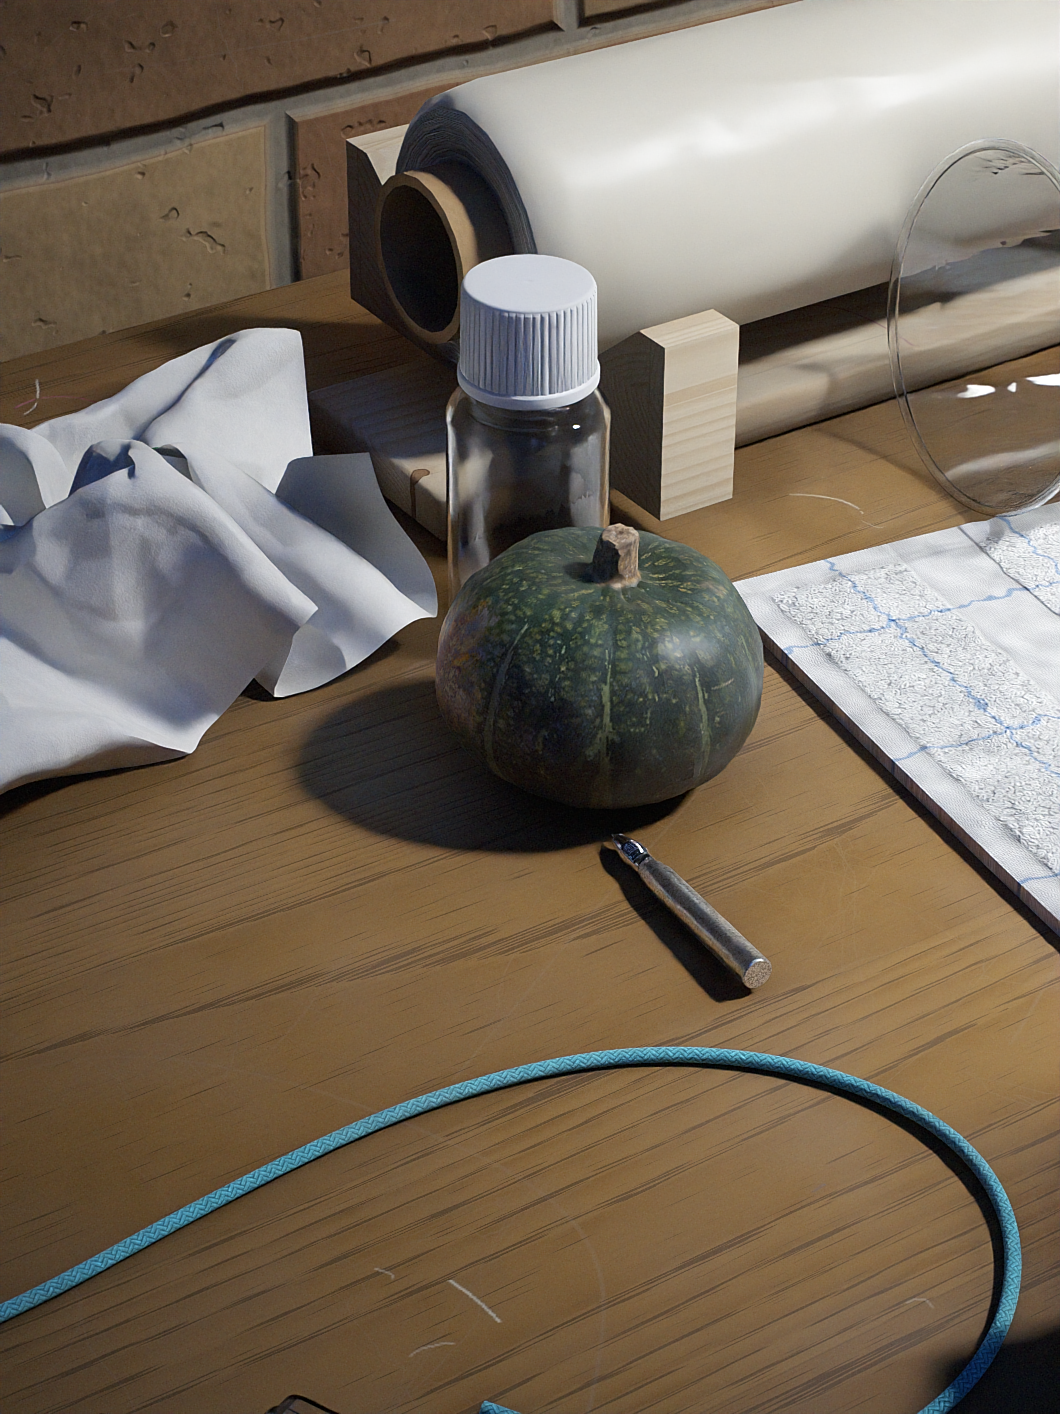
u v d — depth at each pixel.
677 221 0.796
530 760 0.688
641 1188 0.604
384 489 0.823
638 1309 0.577
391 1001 0.652
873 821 0.706
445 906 0.679
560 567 0.701
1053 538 0.803
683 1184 0.605
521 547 0.710
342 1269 0.586
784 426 0.854
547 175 0.781
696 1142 0.615
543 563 0.701
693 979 0.658
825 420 0.865
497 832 0.702
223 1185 0.605
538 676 0.682
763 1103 0.625
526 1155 0.612
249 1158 0.611
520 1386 0.561
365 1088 0.629
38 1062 0.635
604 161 0.788
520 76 0.803
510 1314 0.576
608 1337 0.571
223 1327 0.573
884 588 0.783
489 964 0.662
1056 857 0.688
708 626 0.691
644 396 0.777
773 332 0.877
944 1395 0.555
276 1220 0.597
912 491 0.832
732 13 1.009
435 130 0.805
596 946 0.668
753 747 0.731
